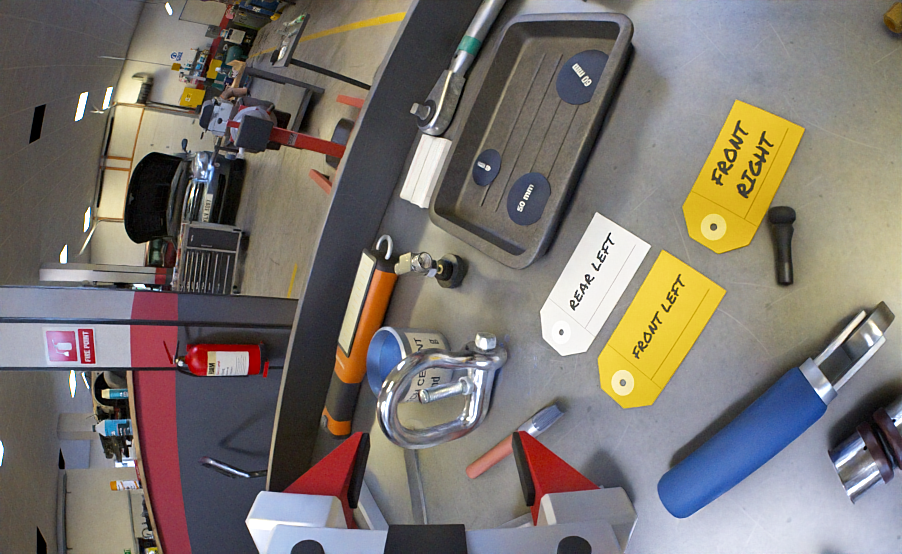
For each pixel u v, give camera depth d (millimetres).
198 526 2249
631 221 284
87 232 7743
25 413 3596
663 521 263
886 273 160
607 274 298
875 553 153
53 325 1021
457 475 415
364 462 111
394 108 435
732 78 218
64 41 2317
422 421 456
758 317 222
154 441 1731
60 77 2778
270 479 659
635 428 282
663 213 266
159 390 1627
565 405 325
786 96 192
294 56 4207
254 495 2463
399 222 494
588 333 310
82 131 4959
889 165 149
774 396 191
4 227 2451
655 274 271
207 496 2181
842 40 151
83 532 4618
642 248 278
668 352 265
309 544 61
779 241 201
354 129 433
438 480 437
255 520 74
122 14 4249
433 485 443
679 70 245
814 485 191
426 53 410
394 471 498
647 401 275
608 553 65
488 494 384
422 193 446
